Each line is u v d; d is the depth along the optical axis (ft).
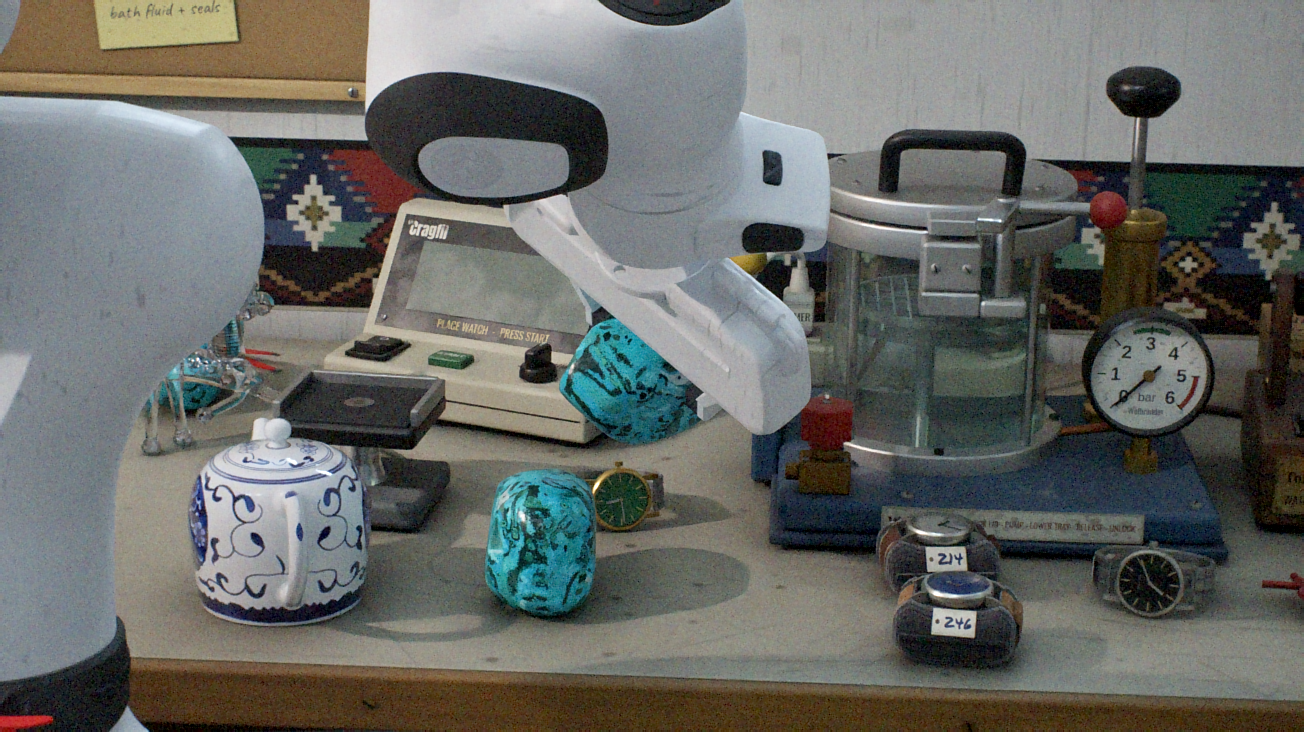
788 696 4.175
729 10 3.725
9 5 3.208
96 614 3.671
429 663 4.255
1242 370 5.980
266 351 5.860
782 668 4.260
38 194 3.373
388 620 4.430
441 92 3.730
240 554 4.341
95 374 3.458
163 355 3.493
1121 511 4.751
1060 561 4.761
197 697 4.232
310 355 5.965
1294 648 4.381
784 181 4.095
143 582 4.580
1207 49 5.802
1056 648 4.363
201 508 4.379
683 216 3.991
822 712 4.180
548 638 4.366
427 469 5.013
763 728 4.194
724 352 4.189
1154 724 4.155
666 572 4.672
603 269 4.246
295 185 6.007
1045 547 4.753
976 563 4.531
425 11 3.796
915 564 4.521
